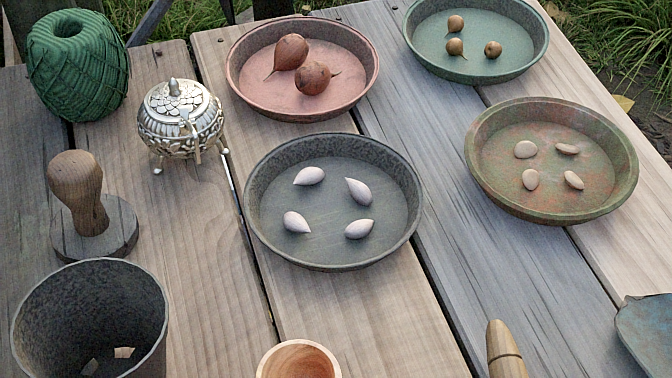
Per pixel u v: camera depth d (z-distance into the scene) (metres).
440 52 0.748
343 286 0.572
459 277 0.579
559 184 0.632
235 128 0.681
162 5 0.914
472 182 0.642
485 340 0.543
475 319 0.555
